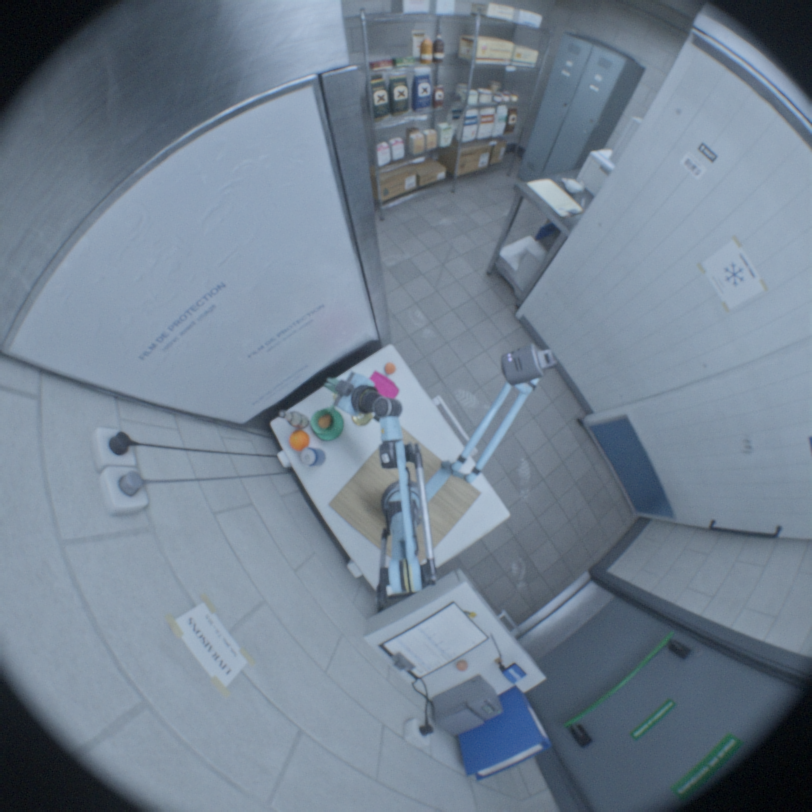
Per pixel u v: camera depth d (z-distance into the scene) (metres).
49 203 0.086
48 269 0.135
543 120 1.644
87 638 0.100
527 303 1.801
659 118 0.386
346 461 0.961
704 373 0.810
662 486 1.253
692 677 0.362
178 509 0.445
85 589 0.147
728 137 0.224
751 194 0.277
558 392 1.893
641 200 0.688
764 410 0.503
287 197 0.345
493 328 2.002
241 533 0.606
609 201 0.821
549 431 1.828
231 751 0.125
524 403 1.874
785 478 0.418
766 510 0.520
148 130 0.126
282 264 0.465
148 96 0.092
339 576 0.927
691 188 0.471
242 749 0.140
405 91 1.191
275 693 0.299
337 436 0.964
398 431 0.572
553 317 1.645
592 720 0.520
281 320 0.606
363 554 0.884
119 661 0.119
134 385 0.415
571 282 1.331
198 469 0.594
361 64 1.065
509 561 1.624
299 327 0.676
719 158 0.304
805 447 0.318
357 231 0.509
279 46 0.128
